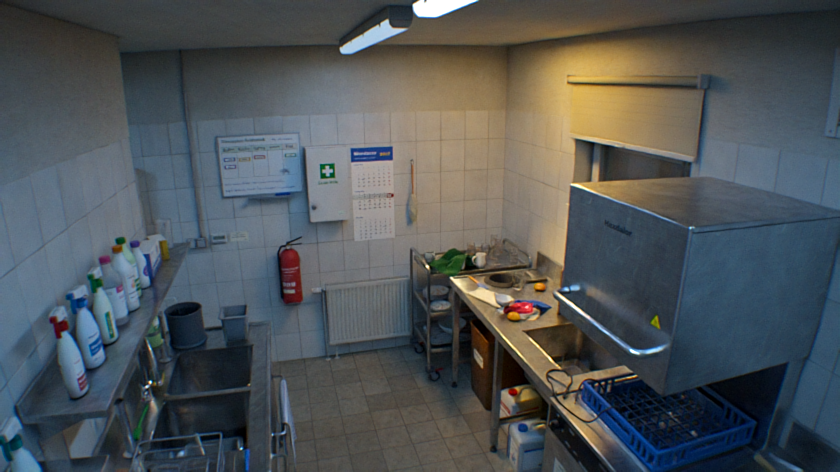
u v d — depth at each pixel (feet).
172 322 8.508
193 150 11.680
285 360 13.804
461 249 14.195
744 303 4.861
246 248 12.665
